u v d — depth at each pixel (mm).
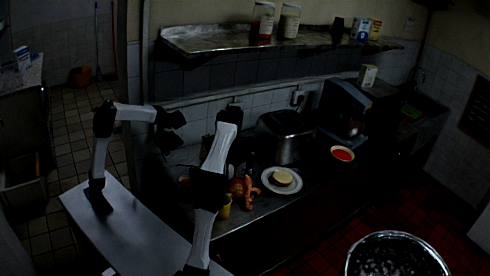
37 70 2224
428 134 2521
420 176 3213
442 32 2657
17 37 3062
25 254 1348
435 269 1030
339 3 1718
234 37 1239
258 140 1589
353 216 2295
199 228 816
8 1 2654
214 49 1048
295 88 1889
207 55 1038
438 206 2760
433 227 2477
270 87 1719
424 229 2450
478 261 2065
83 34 3814
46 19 3265
